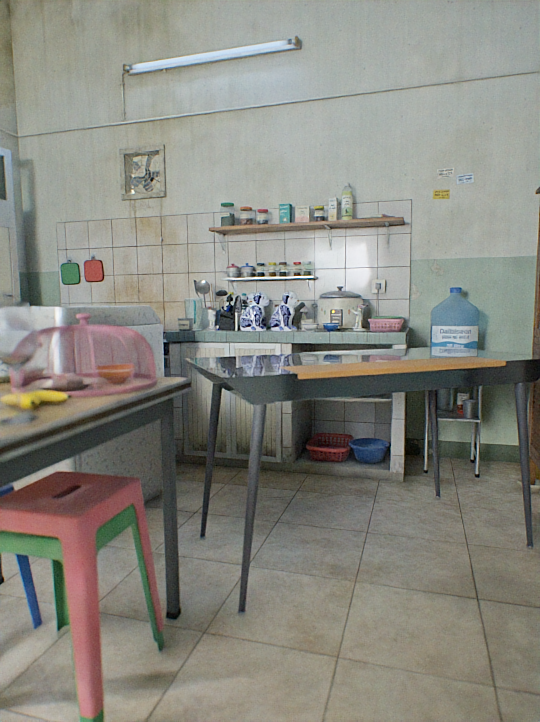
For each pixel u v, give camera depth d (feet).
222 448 9.873
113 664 4.504
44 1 11.864
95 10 11.529
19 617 5.201
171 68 11.118
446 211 9.933
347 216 10.027
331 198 10.153
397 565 6.167
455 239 9.945
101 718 3.795
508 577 5.874
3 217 11.296
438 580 5.824
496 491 8.565
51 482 4.411
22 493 4.156
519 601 5.399
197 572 6.049
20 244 12.649
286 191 10.775
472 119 9.617
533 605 5.325
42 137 12.301
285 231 10.855
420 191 10.025
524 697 4.083
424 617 5.139
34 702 4.079
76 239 12.332
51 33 11.909
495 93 9.459
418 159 9.967
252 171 10.933
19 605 5.411
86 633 3.691
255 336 9.346
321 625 5.026
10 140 12.263
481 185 9.705
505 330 9.880
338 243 10.568
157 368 8.209
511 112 9.421
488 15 9.344
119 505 4.155
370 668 4.426
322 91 10.331
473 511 7.748
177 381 4.803
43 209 12.528
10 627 5.040
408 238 10.166
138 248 11.887
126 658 4.580
